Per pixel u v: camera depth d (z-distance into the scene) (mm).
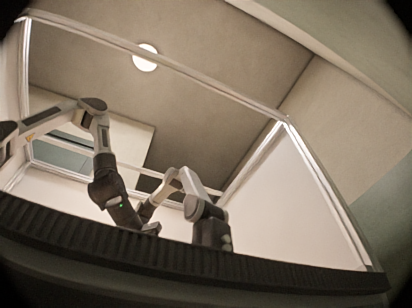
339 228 654
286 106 2211
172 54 1978
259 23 1812
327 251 666
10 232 193
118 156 1914
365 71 578
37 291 397
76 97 2219
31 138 433
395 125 1051
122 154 1954
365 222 1068
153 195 809
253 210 1171
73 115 544
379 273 418
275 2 378
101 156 491
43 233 208
